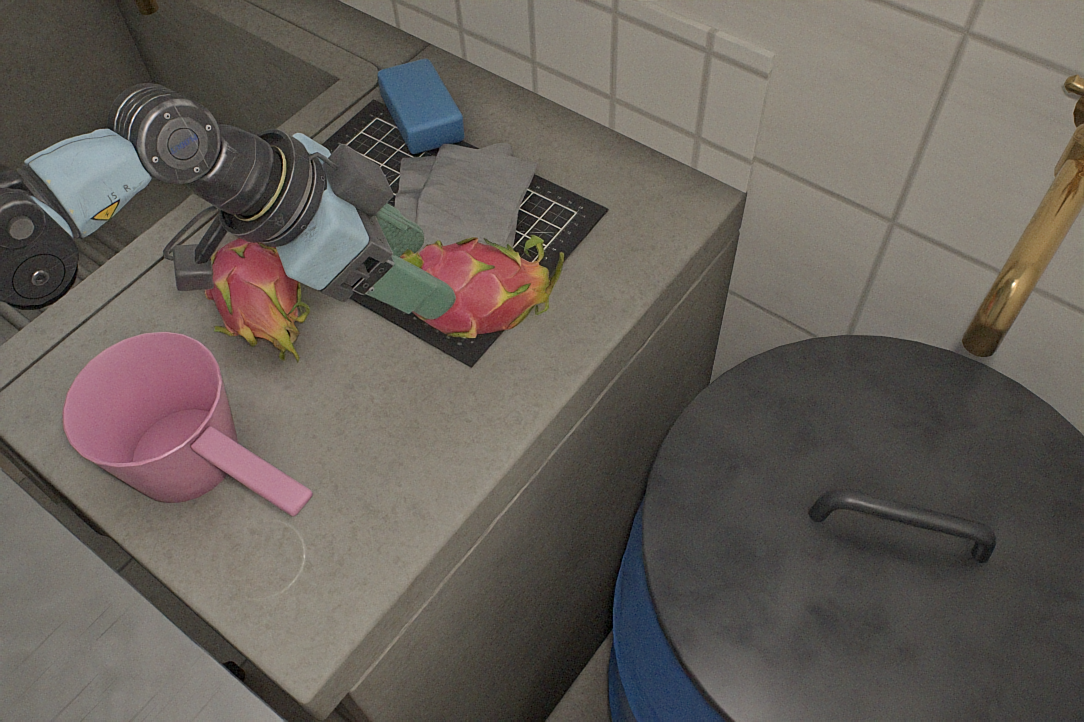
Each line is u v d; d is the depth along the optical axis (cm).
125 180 48.8
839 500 67.1
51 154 47.6
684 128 90.5
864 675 63.9
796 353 79.4
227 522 73.8
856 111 77.5
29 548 77.2
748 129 85.4
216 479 75.0
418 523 73.2
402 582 70.5
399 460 76.4
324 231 55.7
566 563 106.5
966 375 77.5
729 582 68.1
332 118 100.0
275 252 80.1
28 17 117.5
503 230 87.3
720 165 91.0
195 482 72.9
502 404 79.0
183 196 130.9
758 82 80.9
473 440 77.1
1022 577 67.2
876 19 70.5
